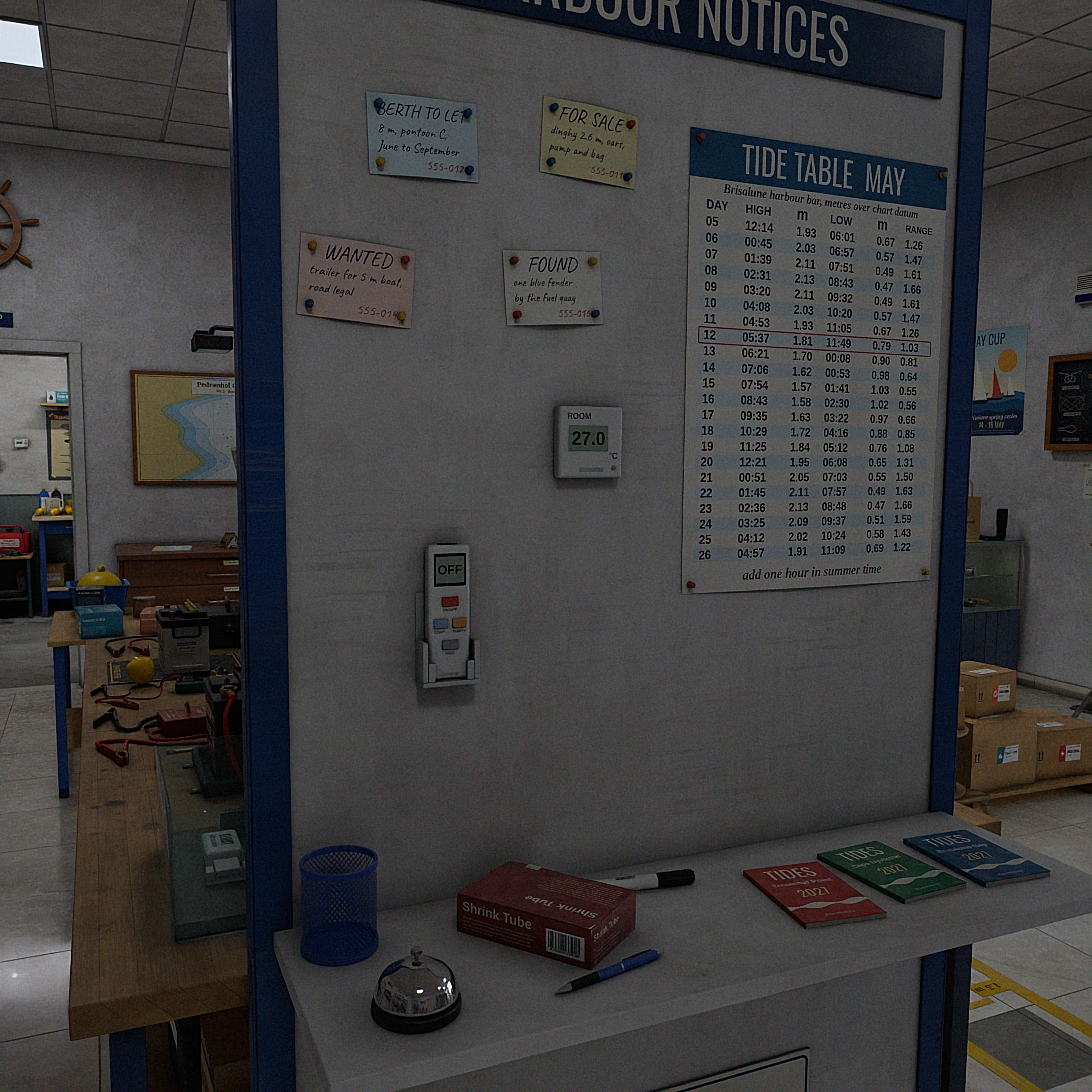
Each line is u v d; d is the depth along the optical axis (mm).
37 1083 2365
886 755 1464
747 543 1328
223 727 1761
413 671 1159
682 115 1235
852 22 1317
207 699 1957
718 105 1254
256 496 1065
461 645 1155
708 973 1032
